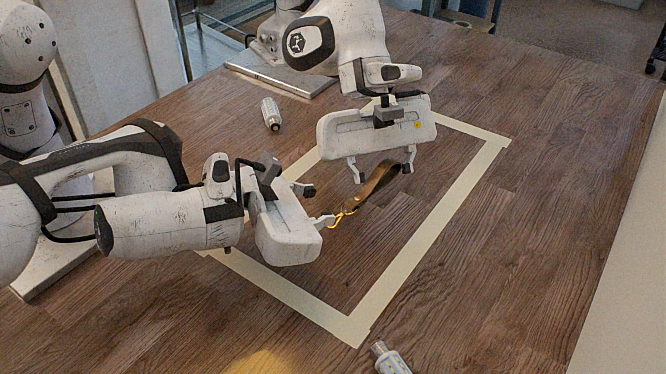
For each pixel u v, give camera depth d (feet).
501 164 3.300
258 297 2.476
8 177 1.786
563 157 3.365
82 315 2.378
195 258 2.663
